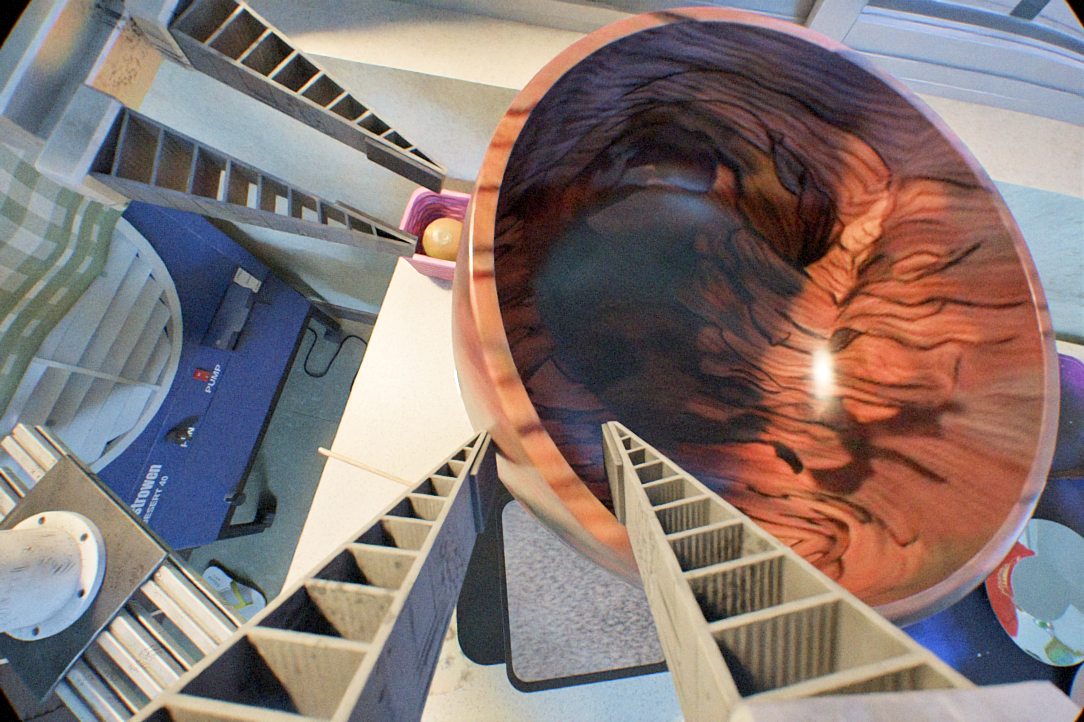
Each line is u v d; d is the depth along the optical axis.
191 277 0.763
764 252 0.261
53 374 0.593
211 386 0.857
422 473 0.504
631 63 0.167
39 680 0.416
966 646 0.452
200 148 0.141
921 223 0.193
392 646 0.055
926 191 0.185
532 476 0.115
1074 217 0.390
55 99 0.128
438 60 0.413
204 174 0.146
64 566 0.419
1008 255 0.165
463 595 0.451
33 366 0.566
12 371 0.535
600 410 0.242
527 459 0.112
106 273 0.633
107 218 0.603
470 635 0.441
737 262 0.267
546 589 0.332
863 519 0.182
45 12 0.115
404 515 0.093
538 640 0.322
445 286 0.567
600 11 0.398
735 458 0.242
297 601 0.064
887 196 0.200
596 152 0.222
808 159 0.215
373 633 0.064
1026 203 0.389
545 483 0.110
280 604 0.061
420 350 0.544
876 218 0.210
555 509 0.116
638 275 0.265
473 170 0.533
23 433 0.488
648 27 0.150
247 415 0.972
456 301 0.137
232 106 0.520
